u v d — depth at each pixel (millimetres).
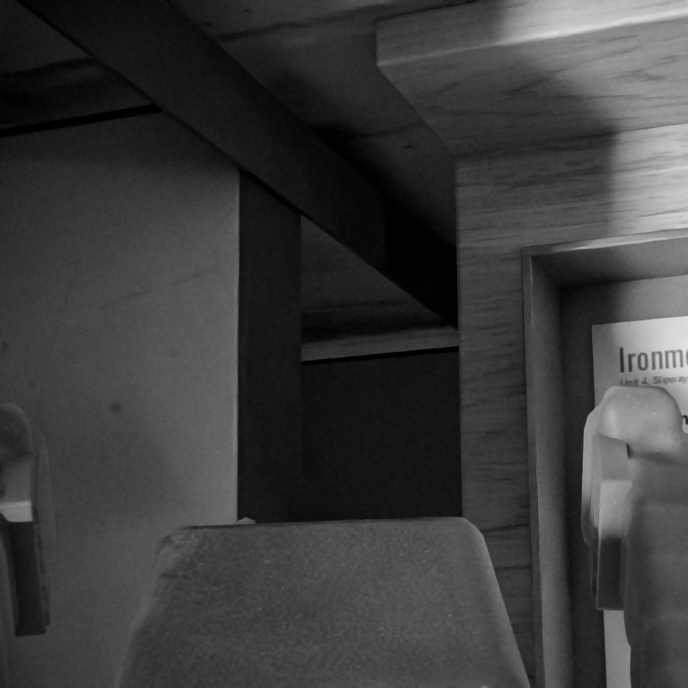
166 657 99
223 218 444
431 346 940
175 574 113
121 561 435
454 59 443
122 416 444
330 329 884
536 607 440
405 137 556
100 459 444
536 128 503
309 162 490
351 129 546
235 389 432
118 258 454
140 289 449
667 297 490
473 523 504
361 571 114
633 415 247
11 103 513
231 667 97
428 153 574
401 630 103
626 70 454
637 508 222
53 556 253
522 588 494
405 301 817
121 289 452
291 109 524
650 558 200
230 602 108
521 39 431
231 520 425
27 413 456
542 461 454
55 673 436
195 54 408
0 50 468
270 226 459
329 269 745
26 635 224
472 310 518
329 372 864
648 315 491
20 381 459
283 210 471
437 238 693
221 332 437
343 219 519
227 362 434
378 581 112
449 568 114
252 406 435
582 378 495
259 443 438
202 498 429
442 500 826
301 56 478
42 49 468
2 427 236
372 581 112
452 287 657
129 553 435
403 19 446
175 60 395
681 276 489
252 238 444
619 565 231
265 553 117
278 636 102
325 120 536
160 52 386
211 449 431
